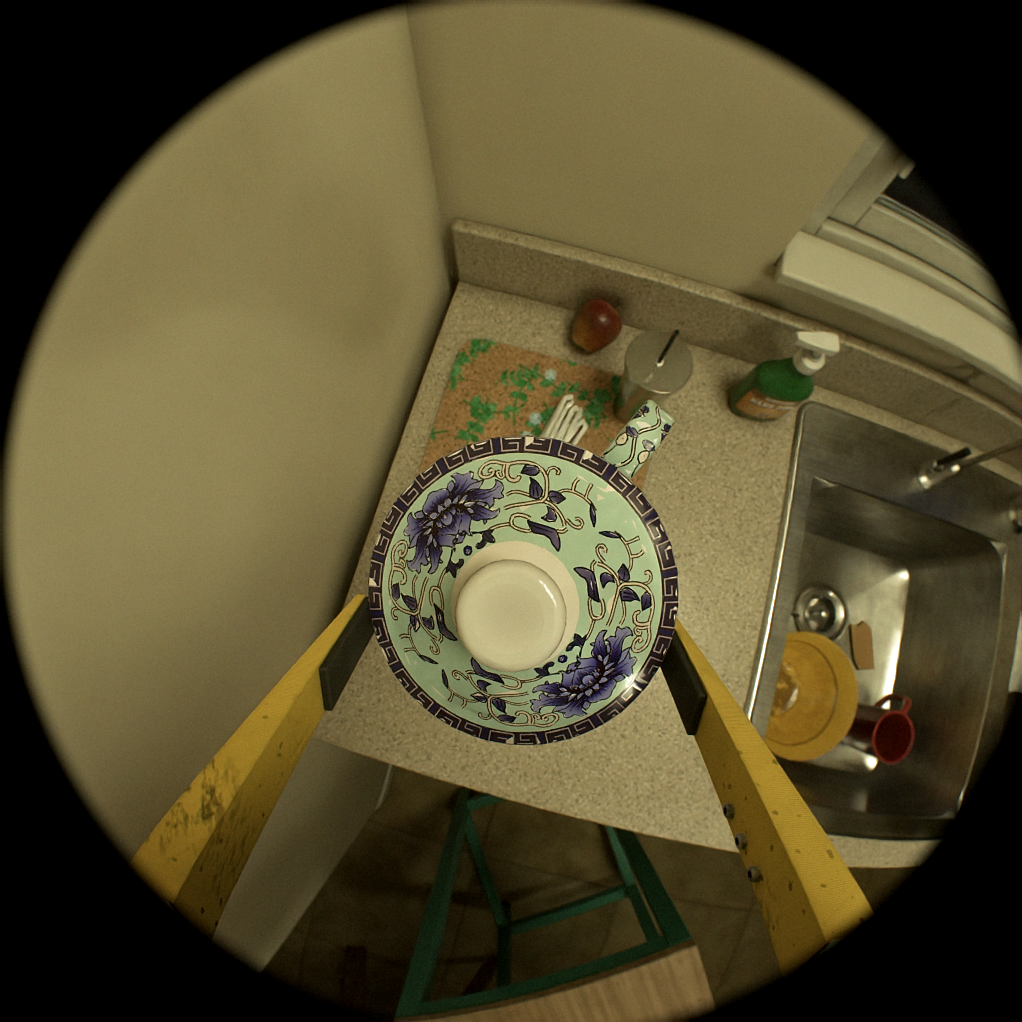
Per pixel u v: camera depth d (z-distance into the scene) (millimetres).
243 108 204
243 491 326
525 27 298
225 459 296
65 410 172
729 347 596
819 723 668
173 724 301
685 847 1323
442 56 338
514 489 112
